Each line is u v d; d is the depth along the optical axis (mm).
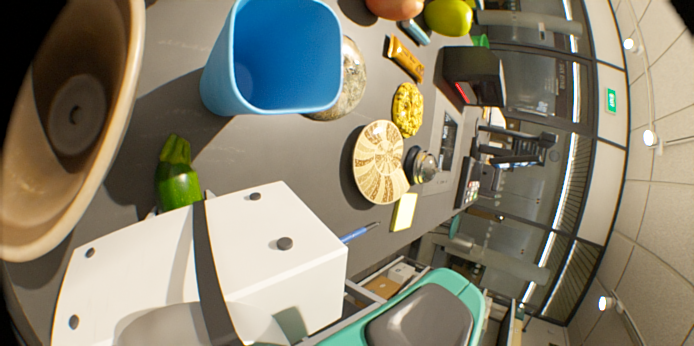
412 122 347
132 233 59
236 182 166
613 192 1426
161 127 100
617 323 902
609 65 1020
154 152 101
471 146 851
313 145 223
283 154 196
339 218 294
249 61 125
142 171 97
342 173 273
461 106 617
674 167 436
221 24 99
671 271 416
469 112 720
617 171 1348
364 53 232
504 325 1930
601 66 1114
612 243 1414
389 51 256
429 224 632
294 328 82
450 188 727
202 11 81
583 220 1731
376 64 256
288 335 82
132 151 86
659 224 640
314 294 78
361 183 280
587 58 1197
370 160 279
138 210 100
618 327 864
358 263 367
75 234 54
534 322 2106
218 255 63
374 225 356
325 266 74
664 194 587
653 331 419
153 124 94
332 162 253
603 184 1503
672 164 458
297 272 66
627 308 838
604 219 1546
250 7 60
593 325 1290
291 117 189
